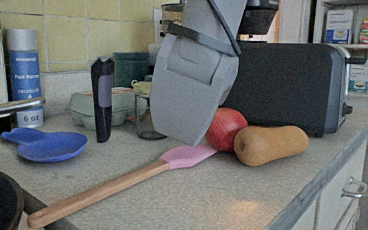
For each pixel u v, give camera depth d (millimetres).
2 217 247
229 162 459
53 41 734
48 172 415
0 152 488
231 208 330
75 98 631
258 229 293
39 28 704
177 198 350
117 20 870
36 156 460
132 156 478
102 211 321
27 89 615
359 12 2052
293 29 1989
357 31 2075
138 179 383
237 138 441
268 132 436
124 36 895
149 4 951
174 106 357
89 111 597
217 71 327
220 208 330
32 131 556
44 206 336
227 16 315
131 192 363
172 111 360
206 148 482
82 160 459
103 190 346
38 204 346
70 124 660
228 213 320
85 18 792
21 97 614
